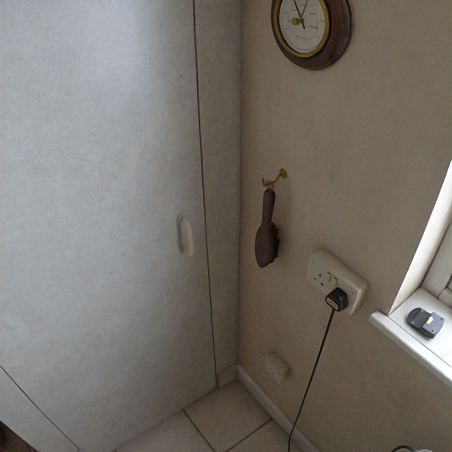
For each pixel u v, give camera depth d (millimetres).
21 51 554
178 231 1018
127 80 706
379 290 785
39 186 706
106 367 1135
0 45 526
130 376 1241
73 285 888
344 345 969
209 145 924
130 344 1148
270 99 824
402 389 838
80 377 1082
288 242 994
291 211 930
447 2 434
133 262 975
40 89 610
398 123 592
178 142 864
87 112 691
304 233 923
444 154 545
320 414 1245
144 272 1020
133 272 994
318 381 1162
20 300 810
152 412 1480
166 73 750
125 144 781
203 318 1324
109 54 655
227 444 1512
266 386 1544
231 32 786
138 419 1442
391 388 872
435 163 565
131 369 1223
